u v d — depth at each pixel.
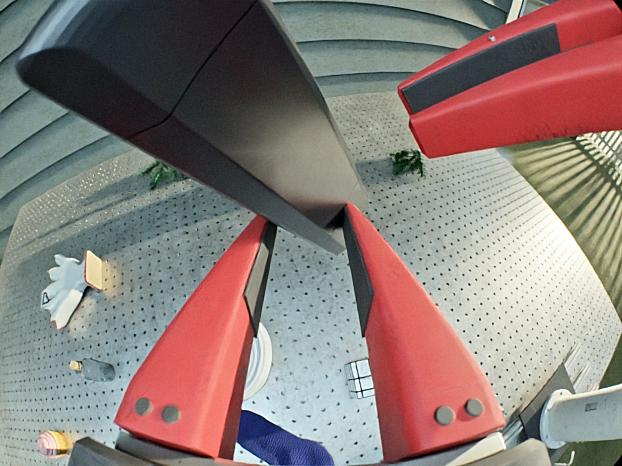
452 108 0.060
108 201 0.584
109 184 0.625
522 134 0.055
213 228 0.529
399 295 0.071
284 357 0.383
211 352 0.054
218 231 0.527
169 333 0.059
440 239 0.514
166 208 0.568
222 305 0.069
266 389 0.351
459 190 0.604
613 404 0.120
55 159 0.651
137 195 0.593
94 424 0.274
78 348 0.355
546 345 0.354
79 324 0.384
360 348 0.390
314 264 0.482
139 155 0.699
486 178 0.640
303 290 0.451
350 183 0.130
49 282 0.432
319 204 0.107
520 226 0.540
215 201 0.574
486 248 0.499
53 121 0.556
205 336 0.059
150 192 0.597
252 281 0.084
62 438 0.232
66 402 0.283
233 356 0.061
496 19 0.814
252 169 0.063
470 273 0.464
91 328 0.384
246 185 0.065
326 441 0.303
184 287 0.449
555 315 0.389
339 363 0.377
